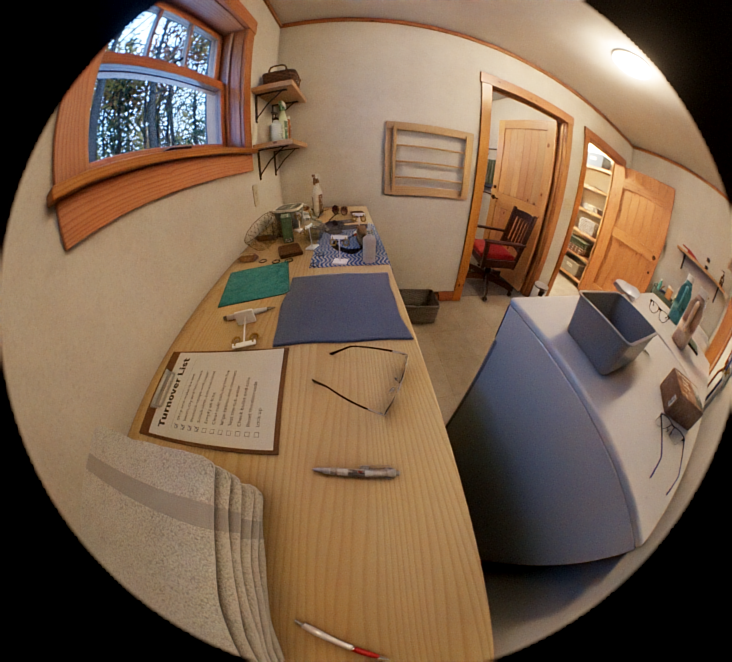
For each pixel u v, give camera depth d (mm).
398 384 394
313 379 390
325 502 227
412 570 145
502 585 214
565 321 426
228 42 368
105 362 215
